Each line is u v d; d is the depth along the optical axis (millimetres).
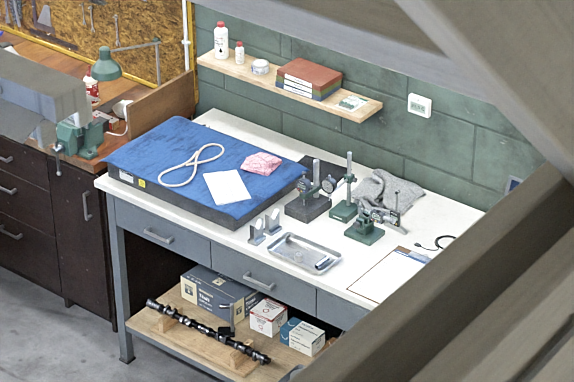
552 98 1078
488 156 5207
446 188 5403
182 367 5953
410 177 5494
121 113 5939
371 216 5109
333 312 5022
